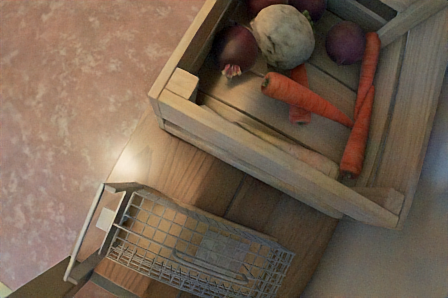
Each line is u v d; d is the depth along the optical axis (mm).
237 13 392
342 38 325
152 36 469
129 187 250
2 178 418
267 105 365
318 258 334
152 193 342
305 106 314
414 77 264
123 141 433
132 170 356
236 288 318
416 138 224
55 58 461
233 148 243
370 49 358
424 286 192
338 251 335
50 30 472
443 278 183
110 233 274
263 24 307
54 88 449
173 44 466
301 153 330
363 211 206
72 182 420
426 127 217
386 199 206
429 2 263
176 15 478
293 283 327
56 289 237
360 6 353
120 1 484
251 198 351
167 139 364
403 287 207
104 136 435
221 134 217
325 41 358
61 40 468
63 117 440
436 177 230
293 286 326
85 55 461
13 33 472
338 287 289
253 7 350
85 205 413
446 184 217
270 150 211
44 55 462
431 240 205
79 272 198
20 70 456
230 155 308
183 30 471
